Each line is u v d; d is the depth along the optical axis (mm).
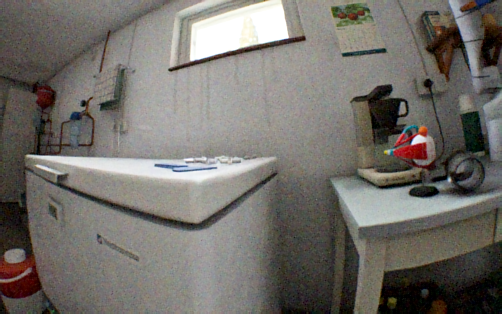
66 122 1678
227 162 447
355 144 764
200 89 1110
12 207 1428
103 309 247
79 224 306
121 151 1284
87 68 1772
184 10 1326
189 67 1174
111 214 267
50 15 1184
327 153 803
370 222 256
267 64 987
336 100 830
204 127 1053
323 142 818
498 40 420
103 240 268
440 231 214
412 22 731
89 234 287
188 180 225
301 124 870
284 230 799
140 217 247
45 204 403
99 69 1640
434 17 613
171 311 195
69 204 333
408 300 361
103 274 258
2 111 1891
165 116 1173
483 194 183
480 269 352
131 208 253
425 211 227
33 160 487
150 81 1288
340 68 846
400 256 235
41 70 2078
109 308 241
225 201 279
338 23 883
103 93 1266
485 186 204
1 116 1868
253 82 997
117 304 234
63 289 325
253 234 380
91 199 309
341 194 467
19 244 814
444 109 619
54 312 351
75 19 1343
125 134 1296
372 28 811
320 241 729
